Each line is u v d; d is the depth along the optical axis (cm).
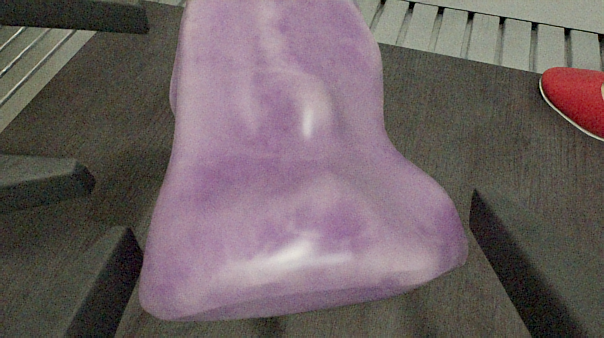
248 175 9.1
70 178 10.8
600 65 49.6
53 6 14.5
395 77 49.8
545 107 45.9
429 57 51.5
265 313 8.2
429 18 56.4
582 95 42.4
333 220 7.6
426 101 47.3
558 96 44.3
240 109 9.9
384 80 49.7
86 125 48.2
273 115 9.8
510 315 33.4
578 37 52.6
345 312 34.4
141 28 15.3
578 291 6.9
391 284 7.9
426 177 10.5
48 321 7.7
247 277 7.4
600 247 36.2
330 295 7.9
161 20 59.2
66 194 11.4
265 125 9.8
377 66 11.6
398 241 8.0
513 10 54.5
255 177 9.0
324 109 9.6
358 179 8.9
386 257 7.7
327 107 9.6
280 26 10.2
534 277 7.6
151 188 42.6
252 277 7.3
